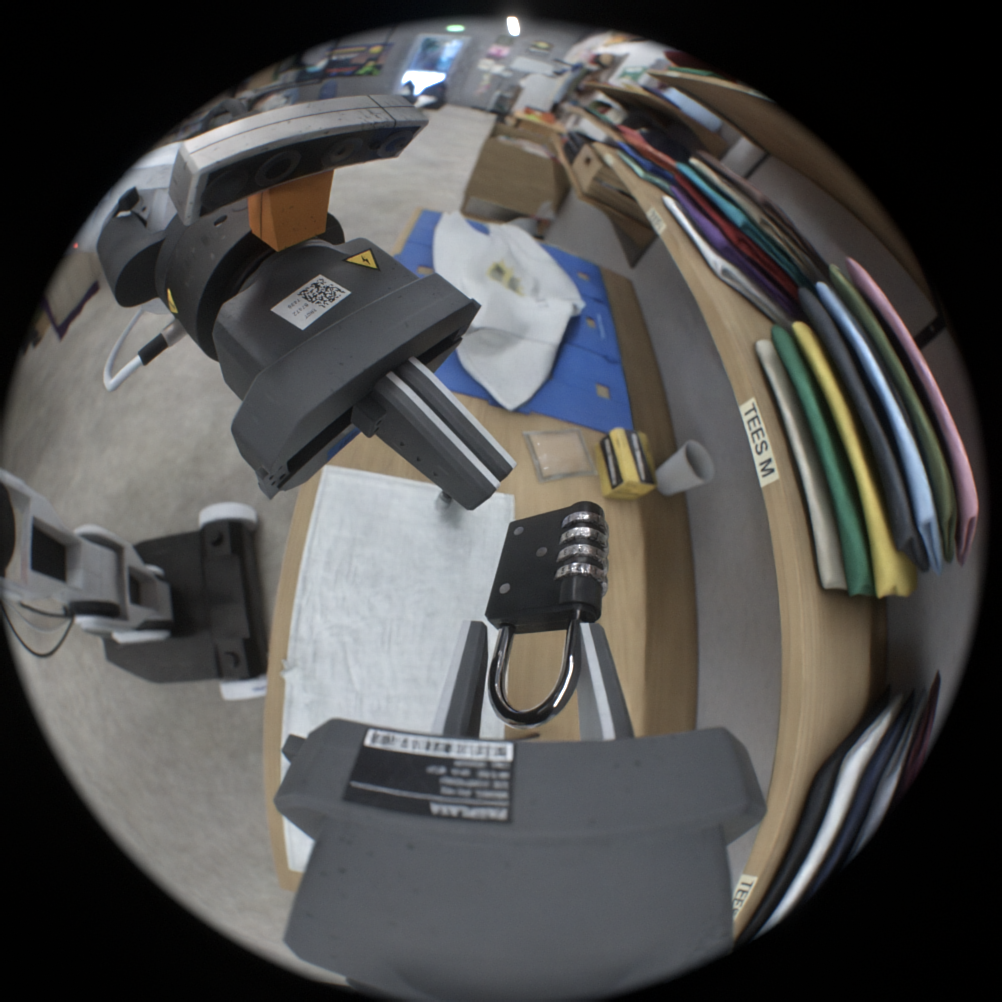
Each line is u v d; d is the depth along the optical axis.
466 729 0.084
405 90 2.989
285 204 0.079
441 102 3.587
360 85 3.346
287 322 0.105
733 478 0.627
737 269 0.334
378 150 0.081
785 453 0.232
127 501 0.943
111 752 0.577
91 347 0.963
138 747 0.667
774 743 0.399
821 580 0.192
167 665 0.736
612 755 0.062
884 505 0.166
